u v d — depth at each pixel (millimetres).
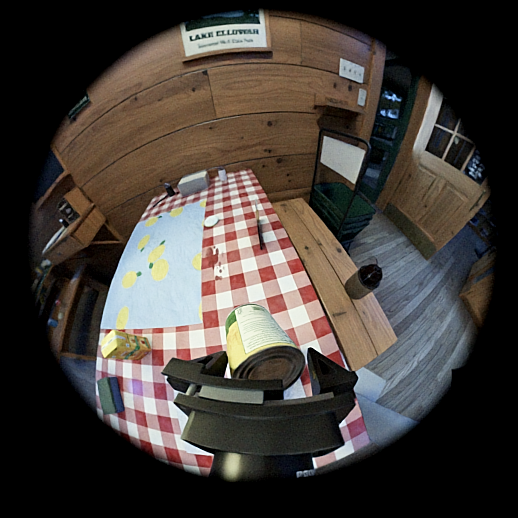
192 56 234
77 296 669
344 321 469
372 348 373
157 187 706
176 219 518
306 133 682
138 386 153
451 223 617
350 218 709
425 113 453
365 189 1754
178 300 299
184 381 58
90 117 218
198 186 637
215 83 379
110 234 793
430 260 967
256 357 93
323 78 406
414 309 728
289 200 1020
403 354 549
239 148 689
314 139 719
